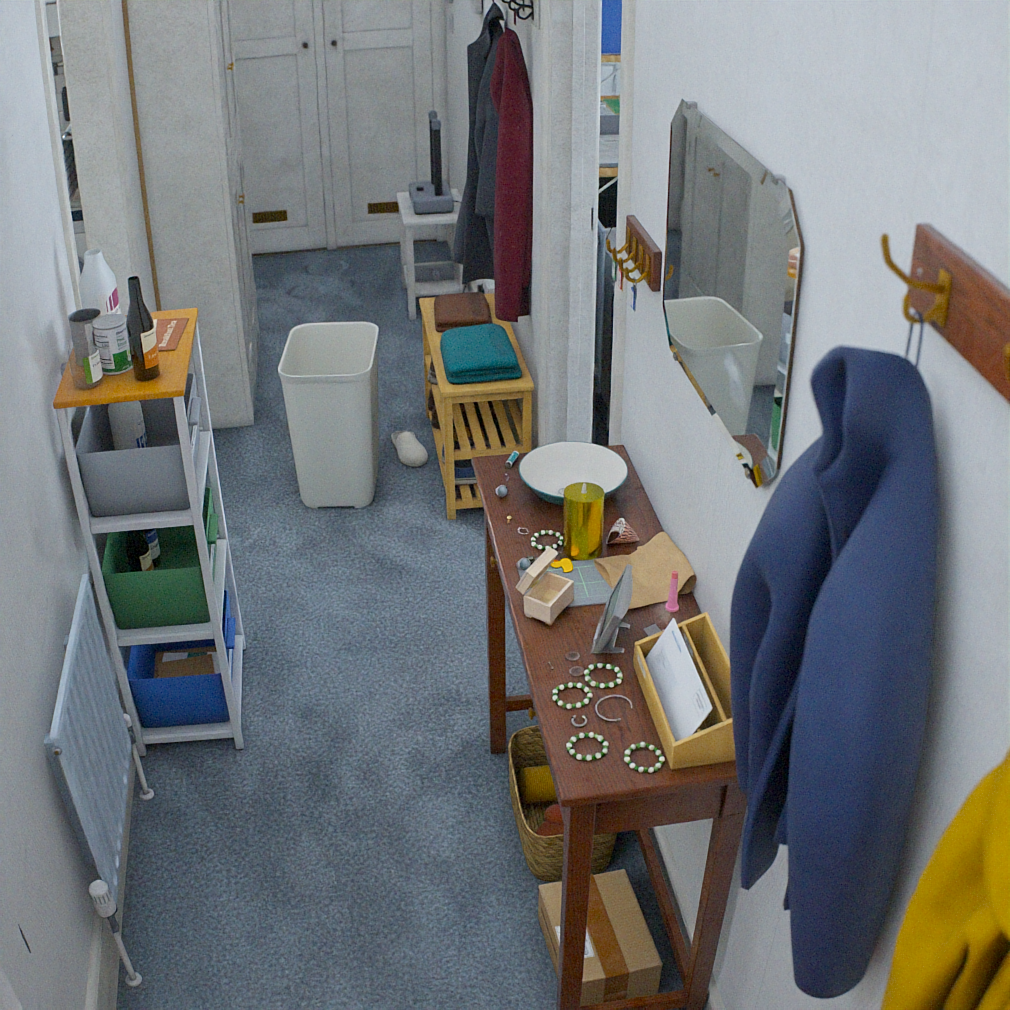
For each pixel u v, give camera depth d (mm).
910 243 1212
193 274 4057
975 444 1120
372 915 2547
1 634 1958
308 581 3594
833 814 1174
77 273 2734
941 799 1237
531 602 2097
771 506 1371
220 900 2571
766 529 1354
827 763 1169
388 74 5486
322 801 2840
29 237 2340
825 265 1447
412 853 2703
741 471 1858
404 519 3872
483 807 2827
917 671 1148
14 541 2101
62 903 2100
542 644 2061
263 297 5414
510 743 2782
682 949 2268
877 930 1327
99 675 2448
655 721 1879
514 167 3463
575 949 2014
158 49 3622
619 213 2407
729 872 1960
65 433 2446
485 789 2877
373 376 3813
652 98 2130
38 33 2408
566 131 3125
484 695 3167
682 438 2176
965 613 1167
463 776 2915
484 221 4005
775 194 1546
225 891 2594
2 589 1993
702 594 2132
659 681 1920
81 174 3432
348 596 3532
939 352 1177
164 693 2898
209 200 3927
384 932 2507
